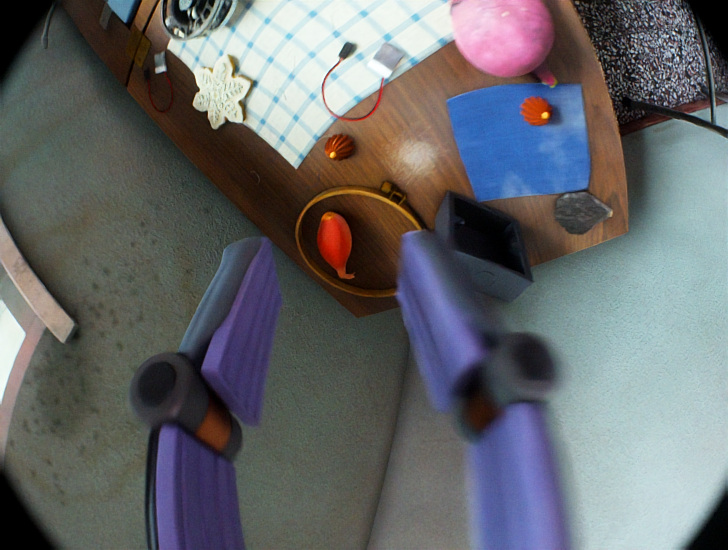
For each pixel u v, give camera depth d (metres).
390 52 0.157
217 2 0.102
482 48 0.103
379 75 0.178
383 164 0.243
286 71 0.185
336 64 0.173
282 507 0.278
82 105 0.158
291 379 0.384
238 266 0.057
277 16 0.142
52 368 0.113
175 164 0.308
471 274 0.205
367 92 0.191
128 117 0.237
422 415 0.519
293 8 0.136
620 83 0.439
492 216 0.250
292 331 0.415
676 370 0.192
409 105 0.194
